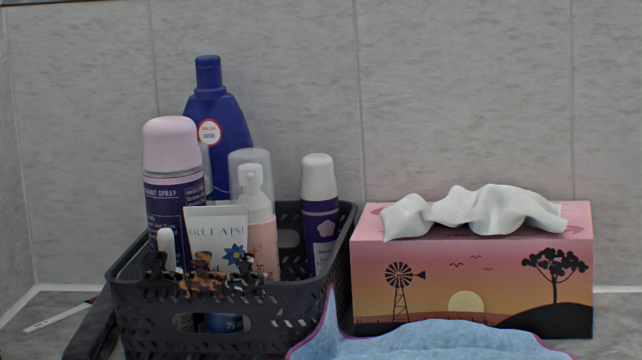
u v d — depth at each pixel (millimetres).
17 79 1293
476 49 1207
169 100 1272
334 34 1226
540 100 1210
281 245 1295
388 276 1155
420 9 1205
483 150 1233
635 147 1207
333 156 1260
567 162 1223
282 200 1275
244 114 1263
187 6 1242
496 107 1219
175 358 1110
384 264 1153
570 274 1126
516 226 1123
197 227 1082
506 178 1237
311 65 1238
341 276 1175
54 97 1292
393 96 1233
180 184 1108
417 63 1220
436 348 1096
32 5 1269
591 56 1190
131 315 1087
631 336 1139
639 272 1241
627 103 1197
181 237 1120
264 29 1236
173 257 1098
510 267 1134
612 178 1219
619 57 1186
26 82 1293
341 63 1233
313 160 1213
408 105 1233
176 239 1120
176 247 1122
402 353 1045
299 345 1054
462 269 1142
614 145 1210
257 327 1070
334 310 1121
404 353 1046
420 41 1214
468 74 1215
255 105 1259
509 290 1140
